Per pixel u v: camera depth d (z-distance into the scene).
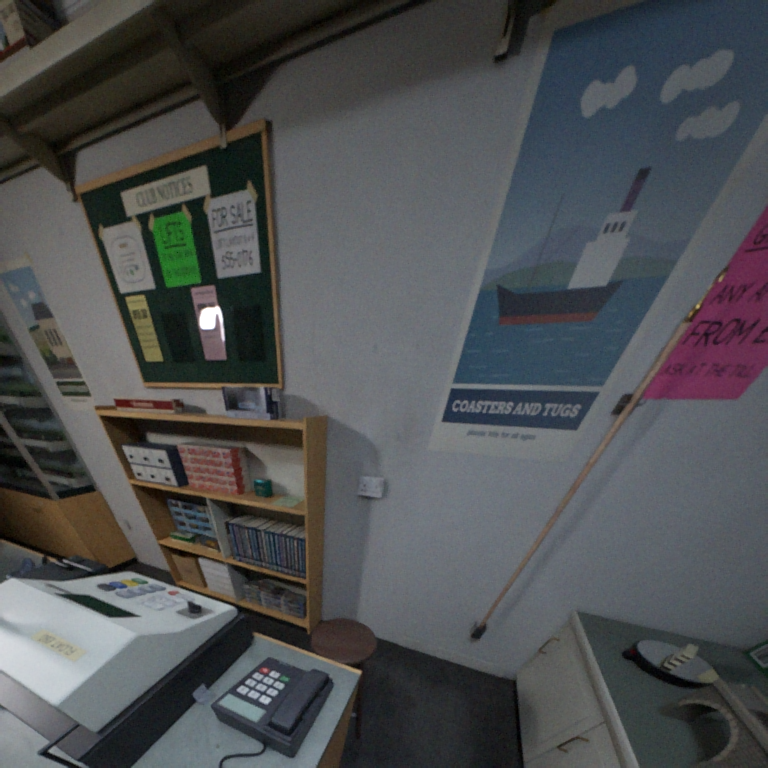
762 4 0.501
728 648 1.150
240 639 0.609
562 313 0.806
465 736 1.492
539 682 1.428
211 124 0.855
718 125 0.575
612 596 1.233
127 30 0.698
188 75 0.738
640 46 0.560
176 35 0.690
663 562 1.079
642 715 0.891
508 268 0.796
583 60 0.589
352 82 0.715
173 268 1.127
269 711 0.464
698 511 0.950
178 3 0.647
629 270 0.720
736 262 0.656
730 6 0.511
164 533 2.189
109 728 0.385
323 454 1.335
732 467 0.857
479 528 1.285
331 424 1.266
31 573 0.639
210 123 0.855
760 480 0.851
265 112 0.800
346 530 1.599
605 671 1.035
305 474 1.261
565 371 0.874
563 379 0.886
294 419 1.292
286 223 0.923
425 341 0.964
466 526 1.304
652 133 0.606
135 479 1.829
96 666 0.347
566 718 1.130
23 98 0.869
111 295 1.309
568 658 1.265
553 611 1.391
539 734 1.267
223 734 0.490
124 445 1.660
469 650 1.793
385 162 0.770
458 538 1.356
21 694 0.424
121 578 0.619
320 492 1.446
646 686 0.984
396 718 1.567
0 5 0.722
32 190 1.169
